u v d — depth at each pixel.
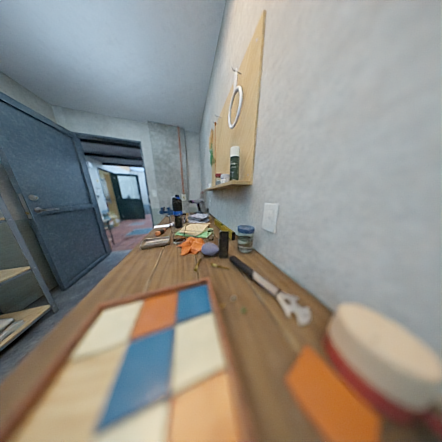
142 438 0.107
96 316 0.210
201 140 1.825
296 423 0.123
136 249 0.512
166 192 2.024
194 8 0.675
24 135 1.036
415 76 0.145
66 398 0.131
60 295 1.207
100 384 0.141
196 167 2.153
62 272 1.239
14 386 0.146
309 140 0.272
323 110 0.241
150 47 0.855
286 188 0.343
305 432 0.119
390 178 0.168
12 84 1.098
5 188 1.010
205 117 1.405
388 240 0.173
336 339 0.164
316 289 0.280
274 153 0.379
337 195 0.228
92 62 0.956
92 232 1.706
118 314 0.218
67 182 1.392
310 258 0.289
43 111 1.331
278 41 0.335
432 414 0.118
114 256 1.976
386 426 0.122
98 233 1.822
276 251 0.401
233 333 0.203
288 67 0.310
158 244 0.532
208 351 0.167
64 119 1.477
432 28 0.134
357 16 0.188
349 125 0.205
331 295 0.250
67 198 1.377
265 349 0.182
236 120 0.534
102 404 0.128
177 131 1.854
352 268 0.214
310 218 0.282
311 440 0.115
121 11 0.688
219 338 0.187
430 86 0.137
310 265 0.290
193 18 0.713
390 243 0.172
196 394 0.131
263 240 0.468
